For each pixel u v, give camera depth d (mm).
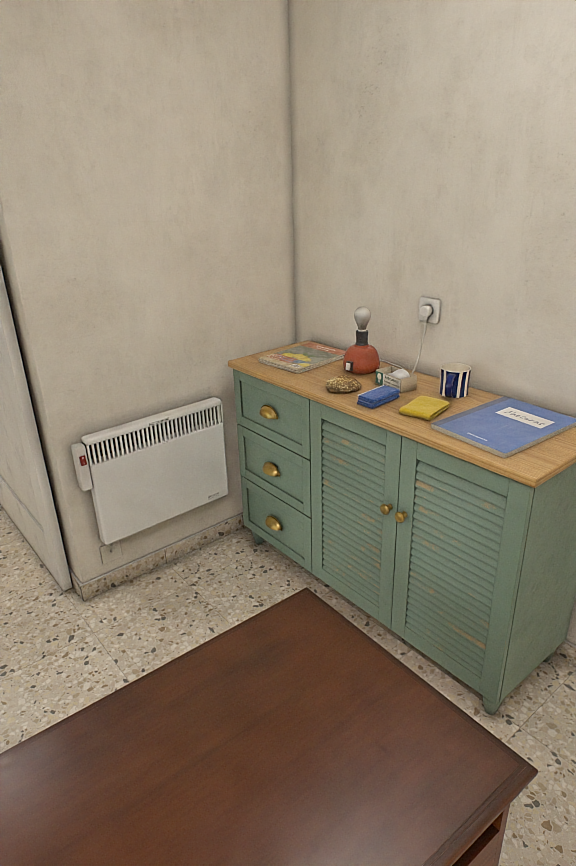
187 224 2087
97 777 1133
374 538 1891
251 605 2223
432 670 1912
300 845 1008
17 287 1808
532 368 1741
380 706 1260
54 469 2092
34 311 1846
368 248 2104
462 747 1166
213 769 1140
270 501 2327
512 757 1145
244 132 2119
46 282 1843
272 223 2315
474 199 1733
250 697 1292
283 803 1075
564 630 1862
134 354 2108
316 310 2416
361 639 1439
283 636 1457
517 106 1563
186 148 2000
